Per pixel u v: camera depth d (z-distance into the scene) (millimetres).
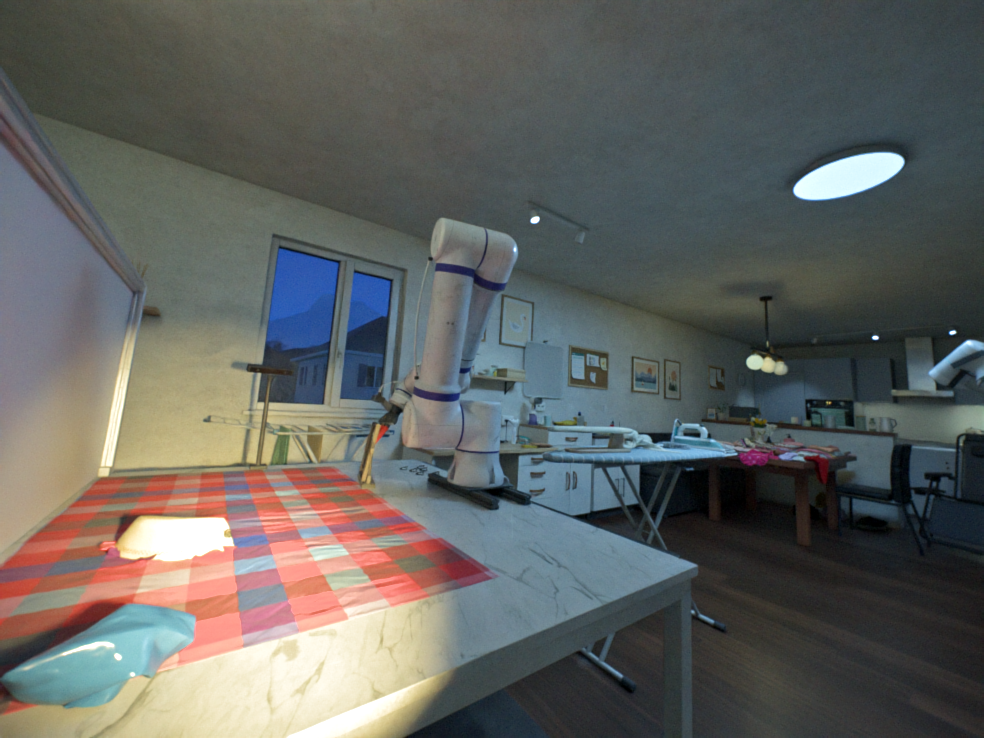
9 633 466
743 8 1256
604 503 3769
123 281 1187
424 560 746
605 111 1728
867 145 1839
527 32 1382
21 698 348
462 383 1533
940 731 1386
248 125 1967
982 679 1691
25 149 531
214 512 950
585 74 1542
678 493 4055
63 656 353
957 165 1940
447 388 1217
